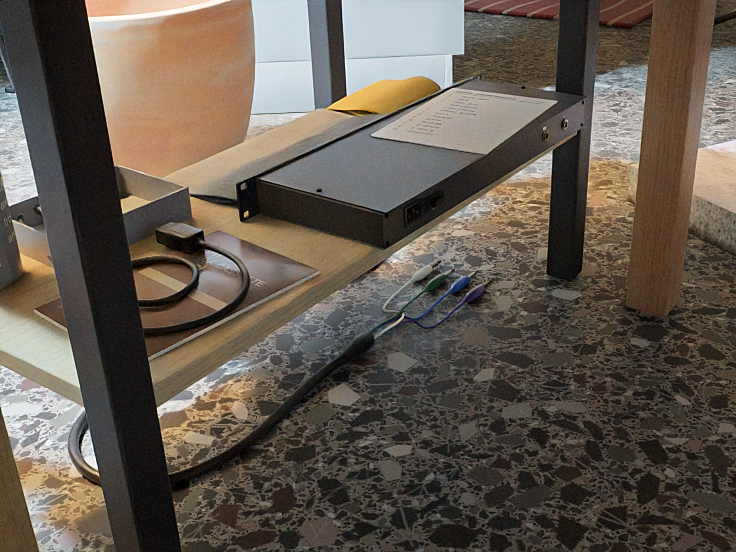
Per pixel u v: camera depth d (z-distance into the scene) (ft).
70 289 2.154
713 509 3.016
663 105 3.720
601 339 3.956
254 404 3.645
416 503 3.102
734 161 5.107
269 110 6.911
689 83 3.623
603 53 8.040
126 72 4.855
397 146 3.475
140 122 5.015
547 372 3.754
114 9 5.856
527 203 5.261
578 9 3.866
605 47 8.215
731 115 6.451
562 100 3.885
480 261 4.649
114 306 2.177
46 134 1.965
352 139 3.566
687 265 4.516
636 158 5.805
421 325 4.098
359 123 3.922
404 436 3.425
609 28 8.827
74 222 2.036
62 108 1.933
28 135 2.008
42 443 3.482
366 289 4.441
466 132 3.569
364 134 3.612
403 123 3.697
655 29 3.620
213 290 2.786
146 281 2.857
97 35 4.768
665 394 3.586
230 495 3.178
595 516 3.011
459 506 3.080
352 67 6.764
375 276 4.555
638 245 4.029
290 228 3.189
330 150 3.468
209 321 2.604
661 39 3.622
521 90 4.035
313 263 2.946
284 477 3.249
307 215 3.165
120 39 4.776
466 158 3.333
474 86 4.119
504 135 3.520
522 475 3.204
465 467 3.255
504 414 3.517
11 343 2.588
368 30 6.643
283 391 3.715
